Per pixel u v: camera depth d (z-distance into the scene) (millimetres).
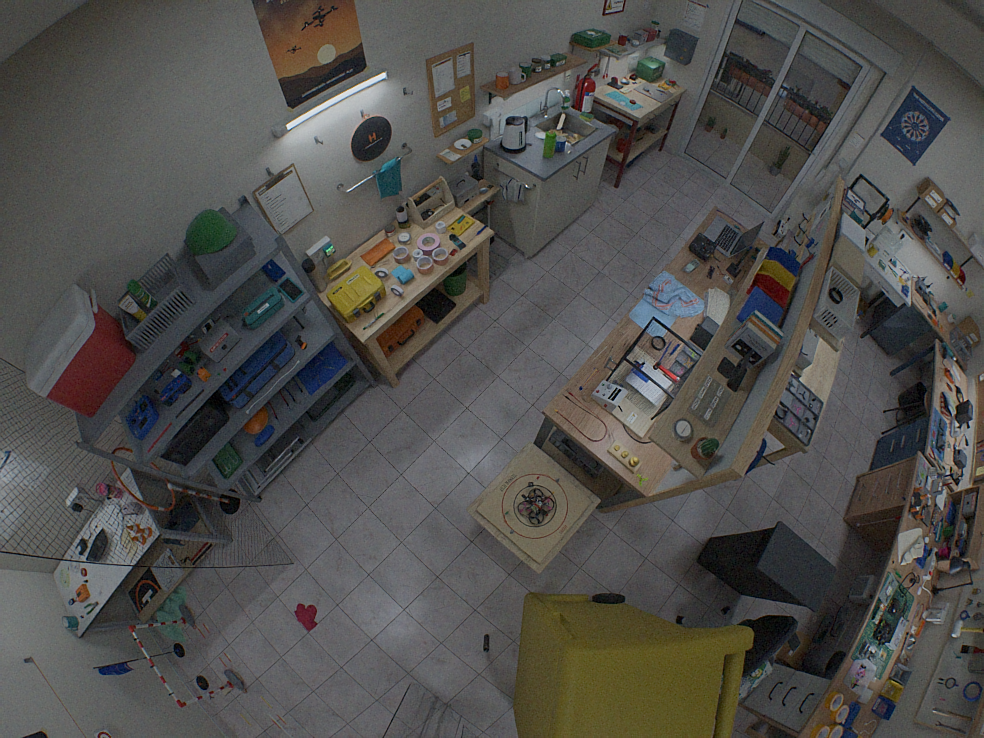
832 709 1054
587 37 2206
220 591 1995
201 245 1169
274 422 2096
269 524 2241
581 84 2681
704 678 894
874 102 1859
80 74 536
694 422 1216
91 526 1383
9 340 723
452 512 2347
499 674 1905
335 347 2310
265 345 1733
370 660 1907
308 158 1580
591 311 2981
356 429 2554
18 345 769
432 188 2334
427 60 1650
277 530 2229
